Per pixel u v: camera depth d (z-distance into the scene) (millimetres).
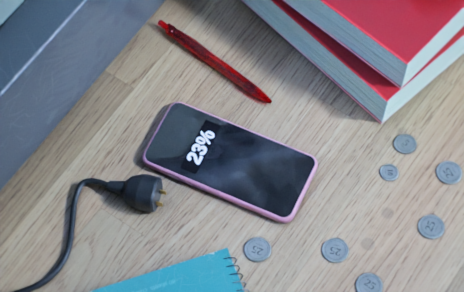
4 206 1203
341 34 1230
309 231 1201
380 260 1190
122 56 1280
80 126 1243
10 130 1152
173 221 1201
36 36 1123
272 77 1274
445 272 1186
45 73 1151
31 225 1195
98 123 1245
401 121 1256
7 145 1165
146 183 1190
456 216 1212
